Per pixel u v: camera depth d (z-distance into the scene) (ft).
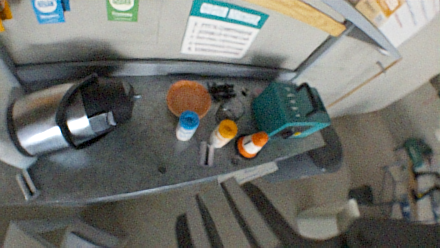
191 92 1.997
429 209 8.096
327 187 6.084
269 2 1.416
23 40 0.936
